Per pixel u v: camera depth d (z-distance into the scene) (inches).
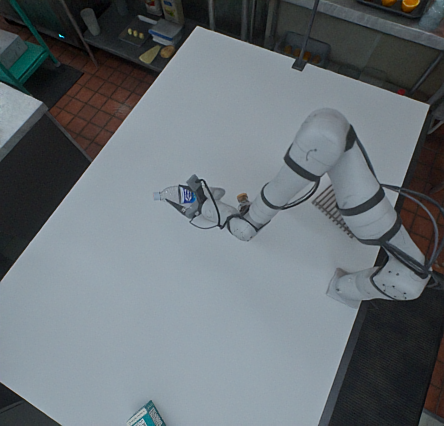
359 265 35.25
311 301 33.96
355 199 18.41
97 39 80.30
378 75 72.32
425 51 62.41
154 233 37.51
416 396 56.53
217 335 32.98
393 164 39.96
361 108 43.44
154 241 37.13
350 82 45.24
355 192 18.30
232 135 42.45
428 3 43.74
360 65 72.35
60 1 70.92
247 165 40.61
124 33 80.12
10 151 38.41
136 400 30.96
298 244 36.41
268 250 36.26
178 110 44.36
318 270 35.20
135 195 39.51
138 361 32.29
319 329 32.87
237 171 40.33
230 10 76.65
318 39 71.82
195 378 31.52
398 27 42.80
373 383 57.52
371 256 35.59
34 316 34.33
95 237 37.57
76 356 32.66
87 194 39.79
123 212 38.68
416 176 73.54
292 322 33.22
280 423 29.84
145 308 34.26
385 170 39.67
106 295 34.93
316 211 37.88
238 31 81.11
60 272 36.09
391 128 42.03
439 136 77.48
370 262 35.34
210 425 29.97
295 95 44.68
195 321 33.58
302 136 15.50
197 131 42.89
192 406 30.61
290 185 18.62
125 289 35.11
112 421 30.36
